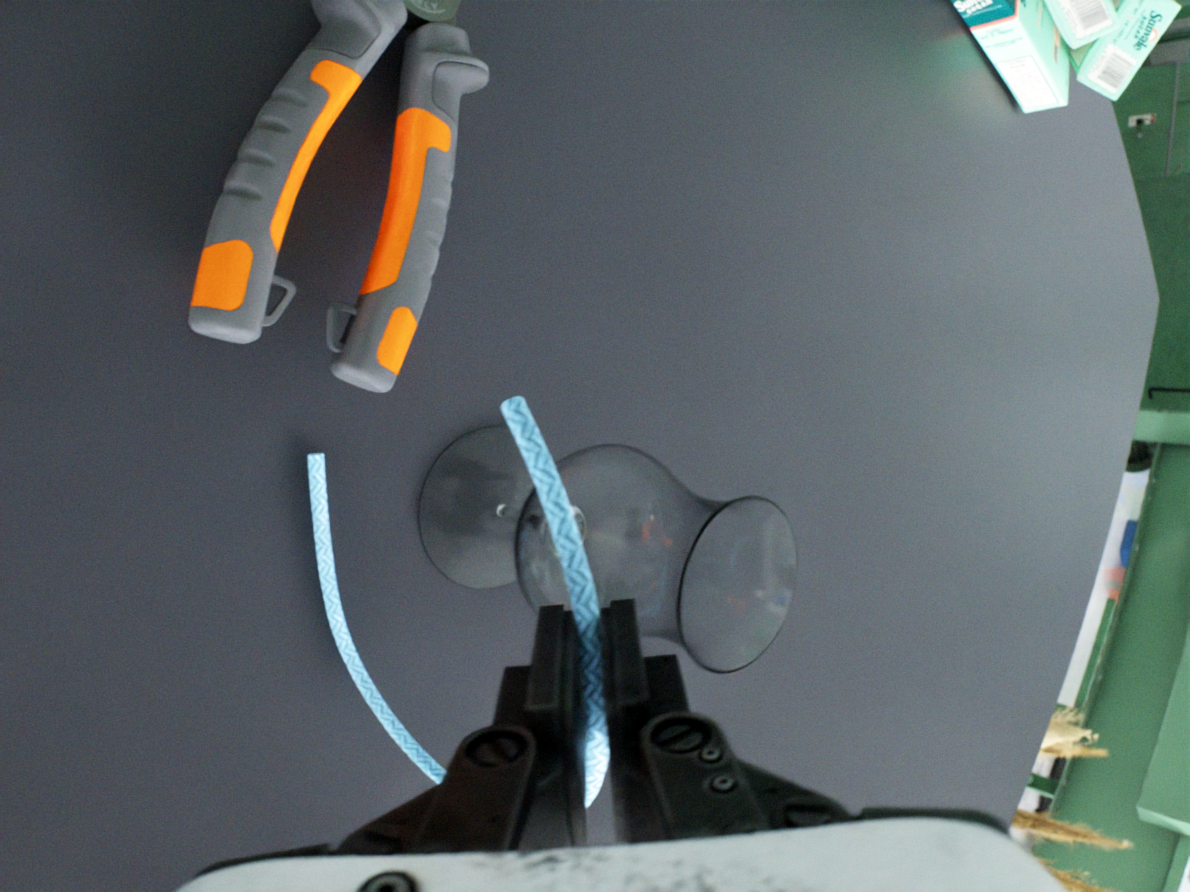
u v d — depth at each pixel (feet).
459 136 0.828
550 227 0.916
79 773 0.621
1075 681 10.603
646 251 1.018
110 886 0.637
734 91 1.108
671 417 1.071
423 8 0.729
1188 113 7.140
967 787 1.977
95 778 0.630
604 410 0.993
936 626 1.694
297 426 0.742
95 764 0.630
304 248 0.731
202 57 0.648
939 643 1.716
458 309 0.847
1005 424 1.864
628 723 0.360
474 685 0.898
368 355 0.694
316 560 0.764
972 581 1.809
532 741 0.344
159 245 0.644
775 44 1.164
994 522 1.868
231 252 0.612
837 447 1.347
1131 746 4.449
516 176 0.880
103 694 0.635
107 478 0.631
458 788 0.312
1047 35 1.626
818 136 1.250
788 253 1.215
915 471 1.550
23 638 0.589
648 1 0.987
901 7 1.420
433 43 0.726
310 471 0.743
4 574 0.578
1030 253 1.920
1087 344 2.319
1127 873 3.979
